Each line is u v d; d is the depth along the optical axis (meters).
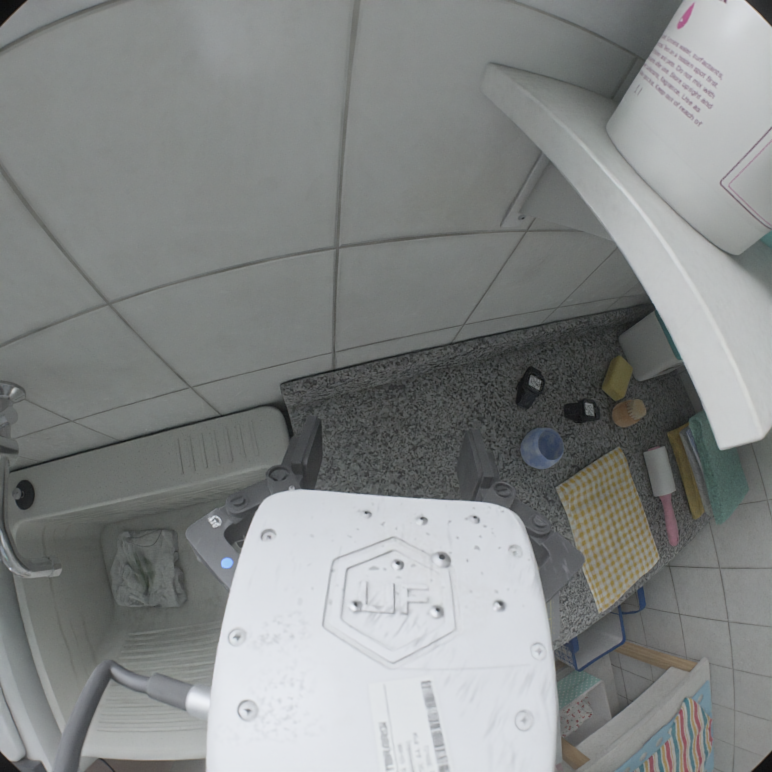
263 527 0.103
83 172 0.121
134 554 0.635
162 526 0.689
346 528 0.105
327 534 0.102
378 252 0.288
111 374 0.306
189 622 0.596
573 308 0.573
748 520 0.544
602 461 0.584
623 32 0.116
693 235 0.103
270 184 0.187
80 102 0.088
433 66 0.137
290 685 0.061
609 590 0.499
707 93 0.064
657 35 0.113
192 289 0.248
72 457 0.445
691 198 0.097
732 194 0.082
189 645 0.530
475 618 0.080
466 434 0.179
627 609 0.993
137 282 0.214
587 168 0.114
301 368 0.466
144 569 0.631
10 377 0.226
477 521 0.110
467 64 0.138
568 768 0.524
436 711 0.057
